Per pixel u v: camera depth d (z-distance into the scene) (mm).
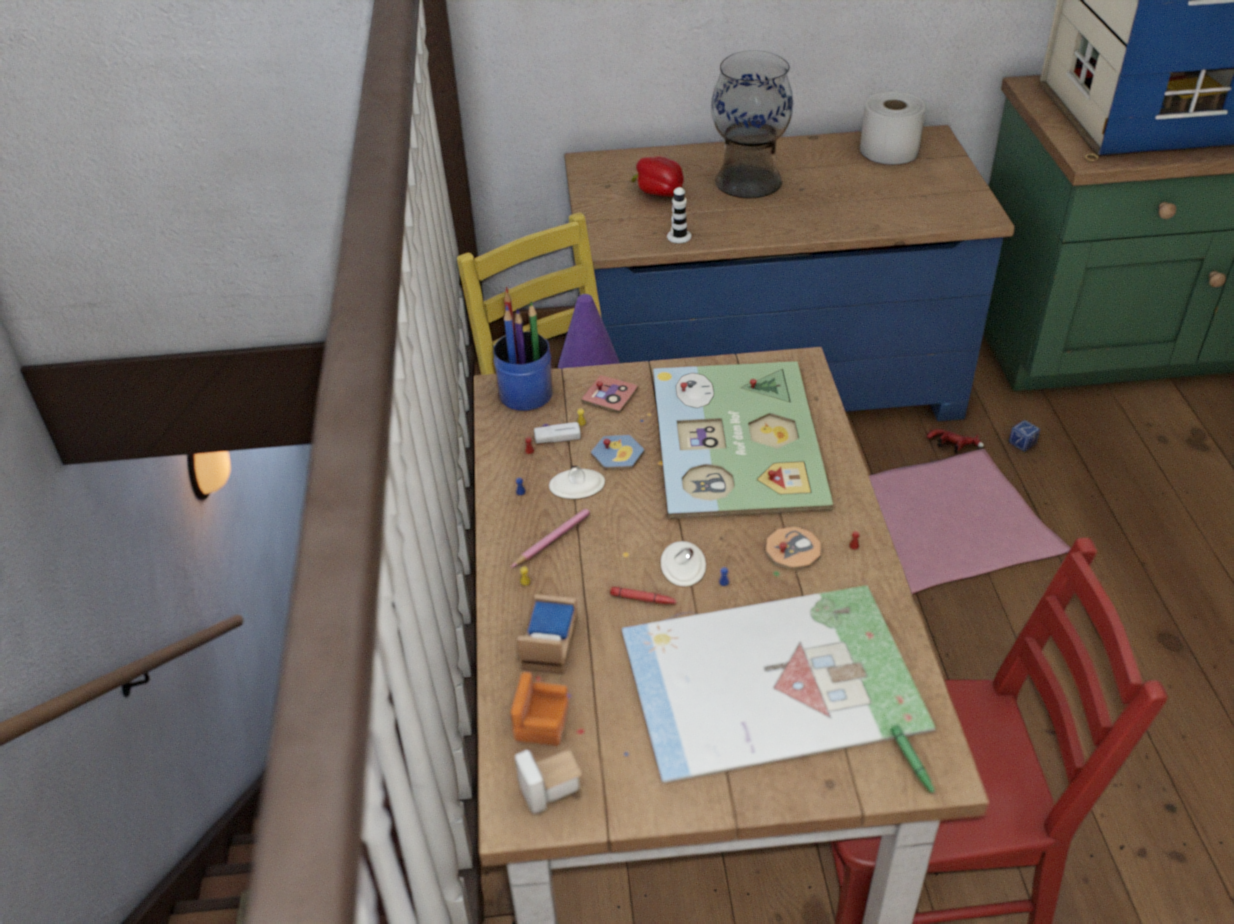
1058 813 1468
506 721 1332
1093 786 1415
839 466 1619
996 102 2524
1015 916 1730
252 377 2794
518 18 2315
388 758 1135
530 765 1223
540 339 1725
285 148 2447
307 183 2503
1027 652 1571
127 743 3177
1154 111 2156
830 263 2244
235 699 4218
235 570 4361
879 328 2355
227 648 4174
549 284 2099
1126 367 2511
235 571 4360
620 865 1809
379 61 1623
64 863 2735
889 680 1349
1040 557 2234
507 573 1495
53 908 2659
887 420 2543
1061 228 2291
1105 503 2340
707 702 1335
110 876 2990
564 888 1785
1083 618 2131
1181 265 2359
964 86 2493
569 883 1790
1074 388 2600
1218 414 2522
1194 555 2232
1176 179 2218
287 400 2848
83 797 2869
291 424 2897
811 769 1274
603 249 2202
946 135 2478
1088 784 1414
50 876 2658
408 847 1235
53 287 2610
